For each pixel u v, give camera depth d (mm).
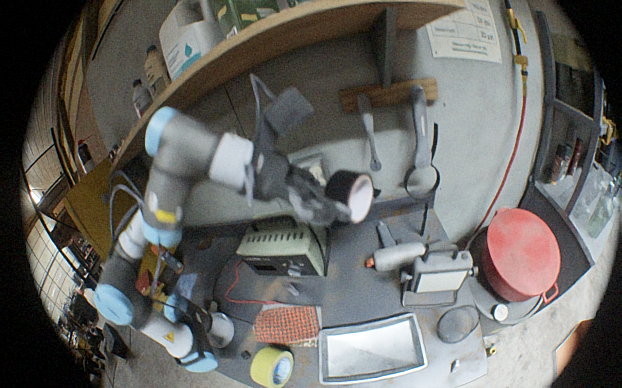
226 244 748
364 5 147
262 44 225
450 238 710
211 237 817
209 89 369
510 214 401
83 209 284
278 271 488
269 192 203
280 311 406
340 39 324
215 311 413
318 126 468
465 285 318
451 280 263
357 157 514
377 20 210
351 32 286
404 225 567
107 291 79
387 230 533
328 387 223
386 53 257
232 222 726
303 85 403
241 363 292
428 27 260
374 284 434
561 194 250
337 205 252
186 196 171
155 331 137
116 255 144
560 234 214
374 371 234
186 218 787
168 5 185
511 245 318
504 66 245
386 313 354
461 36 245
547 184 335
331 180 300
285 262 448
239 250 468
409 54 322
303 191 224
